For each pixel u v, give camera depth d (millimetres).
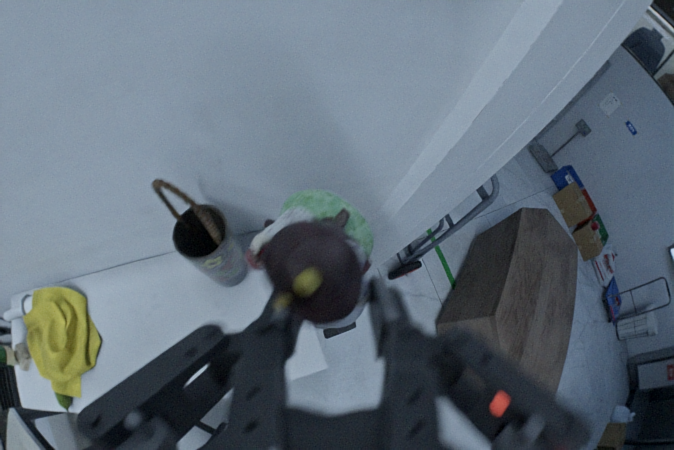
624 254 1687
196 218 280
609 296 1579
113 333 286
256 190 326
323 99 223
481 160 416
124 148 167
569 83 233
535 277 897
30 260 189
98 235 247
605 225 1960
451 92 266
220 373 66
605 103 1549
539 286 880
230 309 367
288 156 287
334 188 404
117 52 95
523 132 355
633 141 1329
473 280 1121
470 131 297
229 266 298
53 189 144
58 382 178
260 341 67
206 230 318
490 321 785
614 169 1697
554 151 2545
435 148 359
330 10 137
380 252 909
